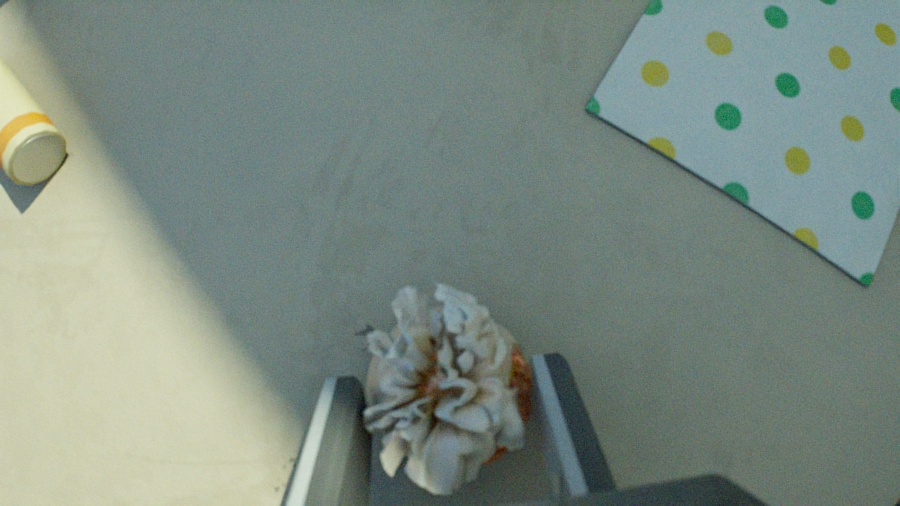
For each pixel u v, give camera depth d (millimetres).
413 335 136
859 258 171
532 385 153
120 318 187
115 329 187
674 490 85
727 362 171
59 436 182
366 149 191
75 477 179
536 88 191
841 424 165
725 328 173
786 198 177
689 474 166
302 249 187
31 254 194
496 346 143
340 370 179
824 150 178
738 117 182
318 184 190
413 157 190
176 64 203
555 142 187
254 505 174
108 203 195
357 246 186
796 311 172
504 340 151
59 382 185
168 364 183
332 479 114
